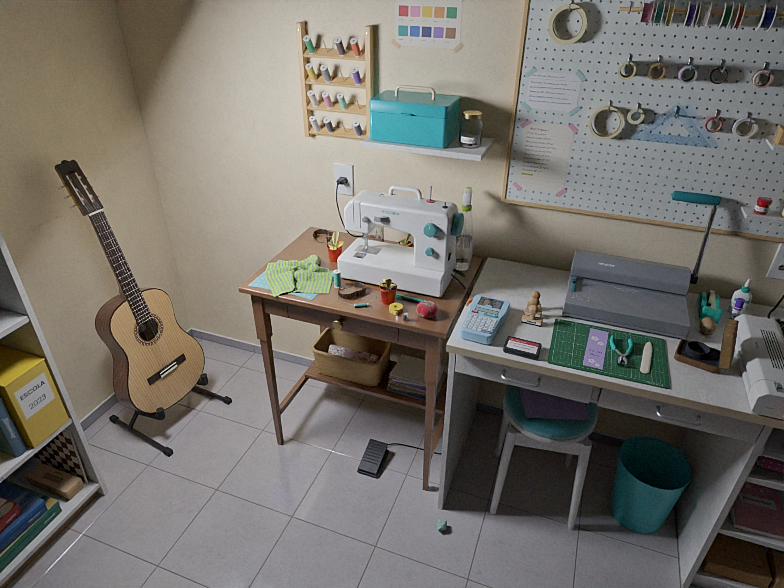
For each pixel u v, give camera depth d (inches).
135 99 85.10
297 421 89.93
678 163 61.69
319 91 73.90
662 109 59.59
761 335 56.47
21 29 66.67
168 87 82.27
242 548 70.69
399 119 64.73
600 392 58.51
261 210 87.66
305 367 101.65
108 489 78.33
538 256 74.50
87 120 77.80
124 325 78.73
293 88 75.04
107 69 79.28
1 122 66.59
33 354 64.72
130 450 84.49
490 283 70.48
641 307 62.14
